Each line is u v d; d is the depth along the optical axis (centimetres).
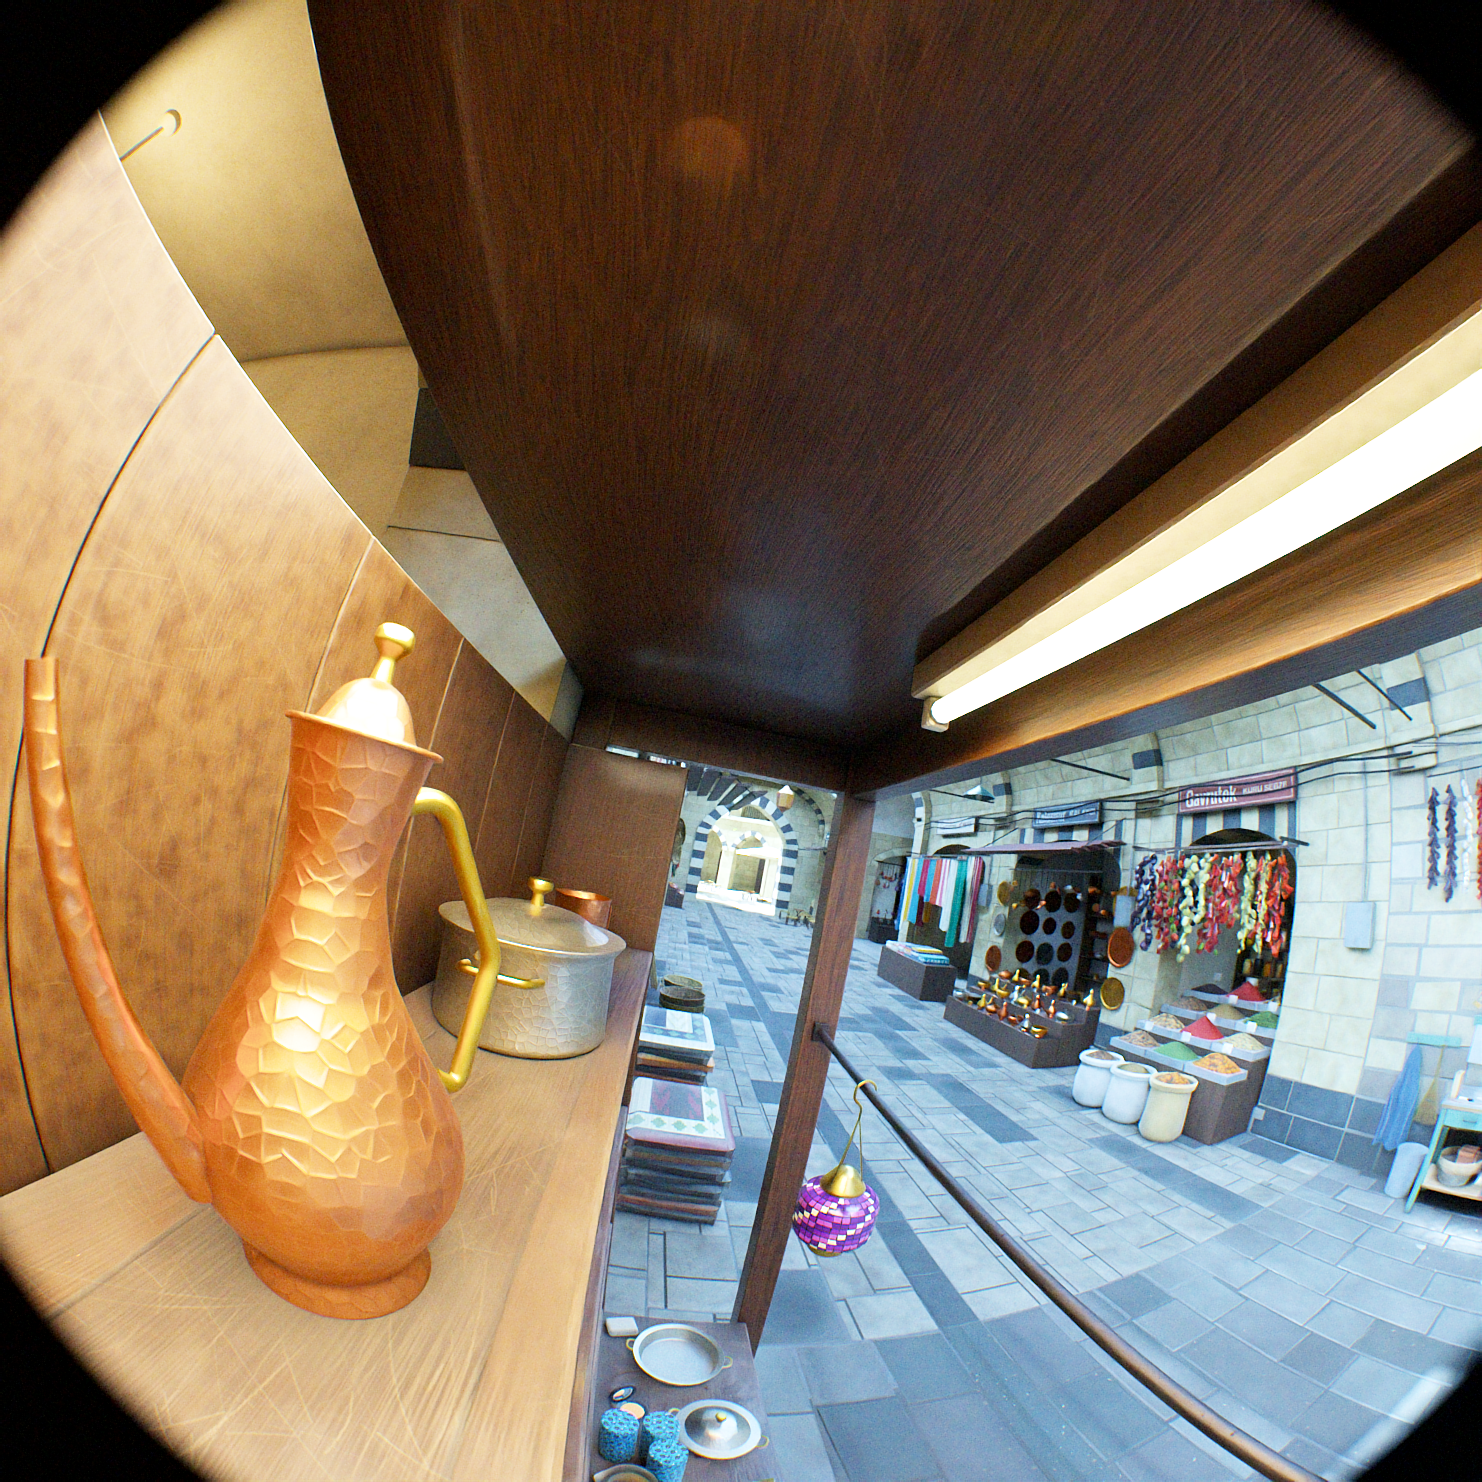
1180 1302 117.9
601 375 26.8
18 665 5.5
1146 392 20.2
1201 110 5.6
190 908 15.8
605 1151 27.1
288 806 12.9
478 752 54.4
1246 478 18.9
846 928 103.8
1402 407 9.9
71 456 5.5
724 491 37.3
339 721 13.5
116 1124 7.5
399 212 13.8
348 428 99.2
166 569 12.2
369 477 98.5
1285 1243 128.5
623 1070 40.4
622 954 85.8
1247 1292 104.9
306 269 70.0
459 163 12.0
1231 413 18.9
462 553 84.9
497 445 33.7
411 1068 13.5
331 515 22.5
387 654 15.6
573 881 93.1
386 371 103.8
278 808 23.0
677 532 43.7
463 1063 19.6
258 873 21.4
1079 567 33.2
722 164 13.7
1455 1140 94.8
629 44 7.7
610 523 43.5
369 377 102.6
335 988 12.1
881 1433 78.6
